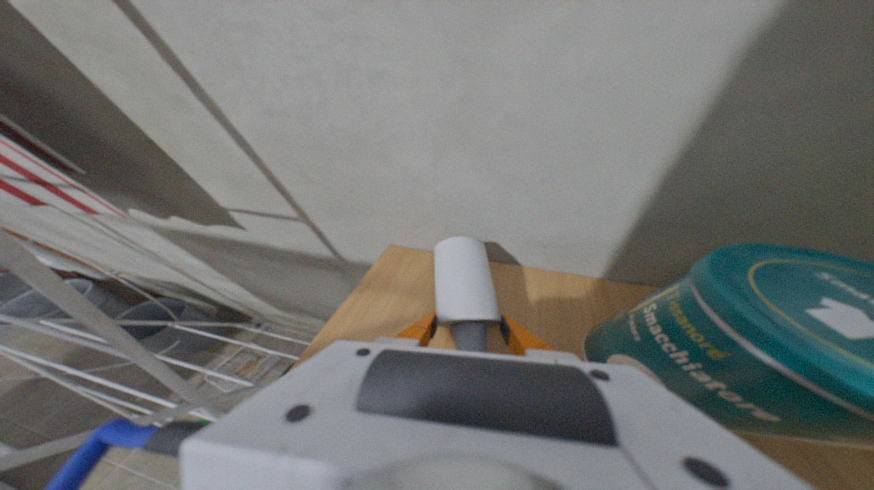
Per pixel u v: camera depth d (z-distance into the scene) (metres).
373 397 0.060
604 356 0.159
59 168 0.226
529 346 0.121
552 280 0.251
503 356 0.095
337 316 0.210
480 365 0.068
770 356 0.078
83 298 0.189
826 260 0.109
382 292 0.234
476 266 0.189
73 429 0.769
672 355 0.113
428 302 0.225
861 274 0.102
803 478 0.131
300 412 0.057
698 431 0.057
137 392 0.399
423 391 0.060
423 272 0.257
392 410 0.059
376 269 0.260
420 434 0.053
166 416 0.273
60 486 0.056
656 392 0.073
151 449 0.061
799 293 0.092
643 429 0.057
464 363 0.068
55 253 0.835
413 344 0.113
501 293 0.235
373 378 0.064
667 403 0.067
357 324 0.204
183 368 0.928
